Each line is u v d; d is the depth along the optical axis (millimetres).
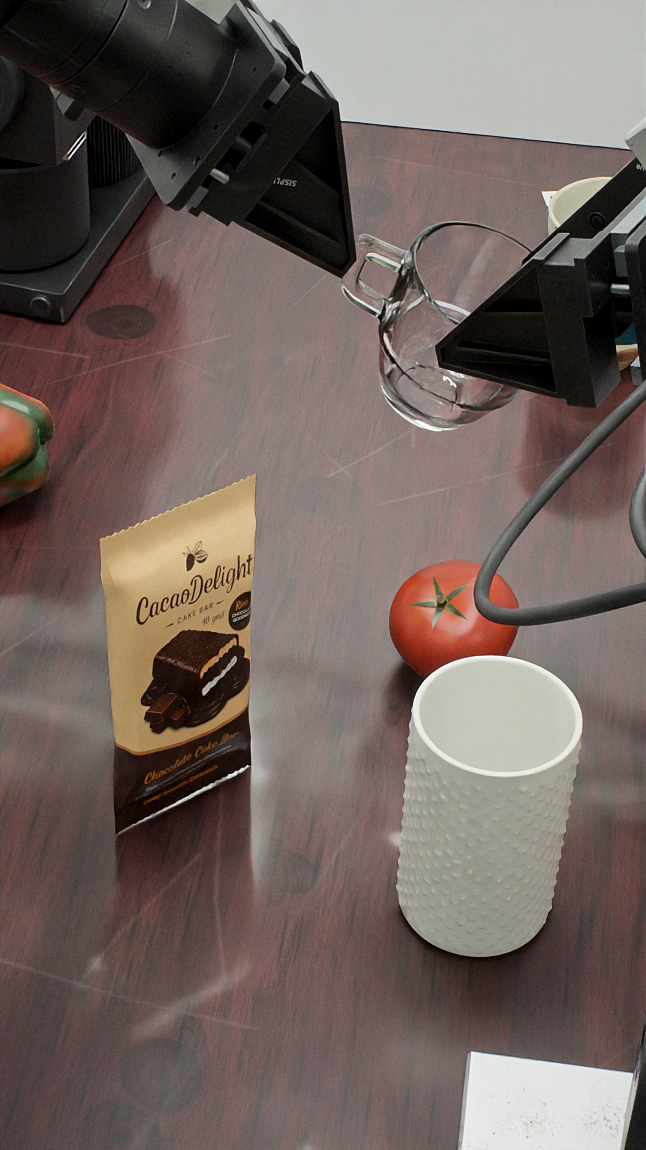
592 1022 865
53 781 957
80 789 954
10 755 969
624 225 831
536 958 890
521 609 660
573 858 933
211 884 914
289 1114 826
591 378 844
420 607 987
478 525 1110
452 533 1104
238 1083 836
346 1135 819
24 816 940
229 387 1197
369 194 1366
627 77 1387
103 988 869
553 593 1070
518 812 822
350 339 1238
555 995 875
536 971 884
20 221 1211
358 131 1429
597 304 830
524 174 1393
